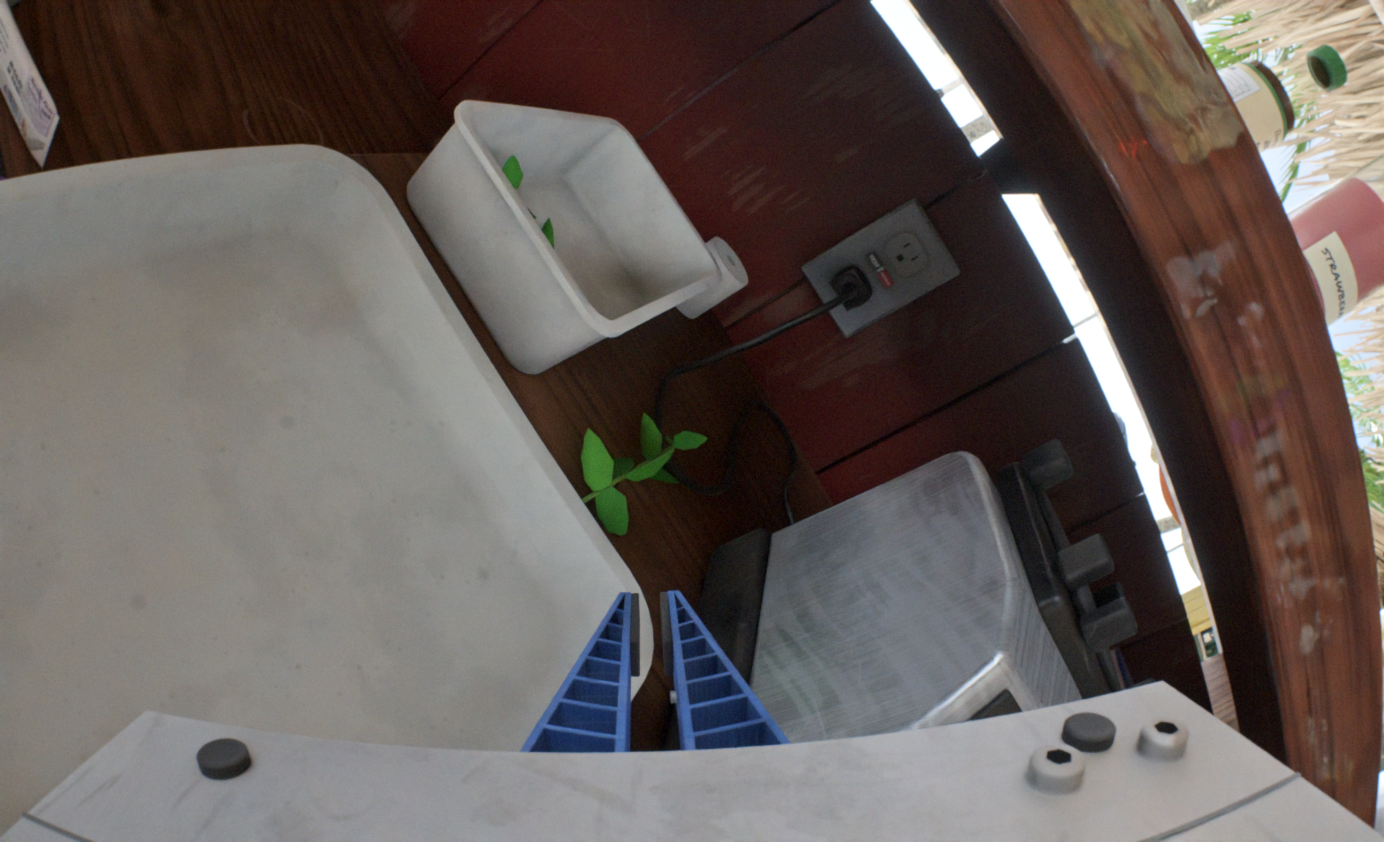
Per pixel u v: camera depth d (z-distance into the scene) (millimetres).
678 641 147
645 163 516
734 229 648
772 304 663
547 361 369
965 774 58
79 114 297
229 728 62
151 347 196
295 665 198
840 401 674
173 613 169
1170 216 188
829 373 668
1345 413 182
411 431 290
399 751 63
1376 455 1446
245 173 232
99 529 157
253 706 178
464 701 248
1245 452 203
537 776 60
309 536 225
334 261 290
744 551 410
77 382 165
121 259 192
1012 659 238
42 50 270
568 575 317
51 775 112
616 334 352
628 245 541
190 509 189
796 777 60
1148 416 384
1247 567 249
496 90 670
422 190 349
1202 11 4539
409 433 289
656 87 621
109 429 172
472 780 59
